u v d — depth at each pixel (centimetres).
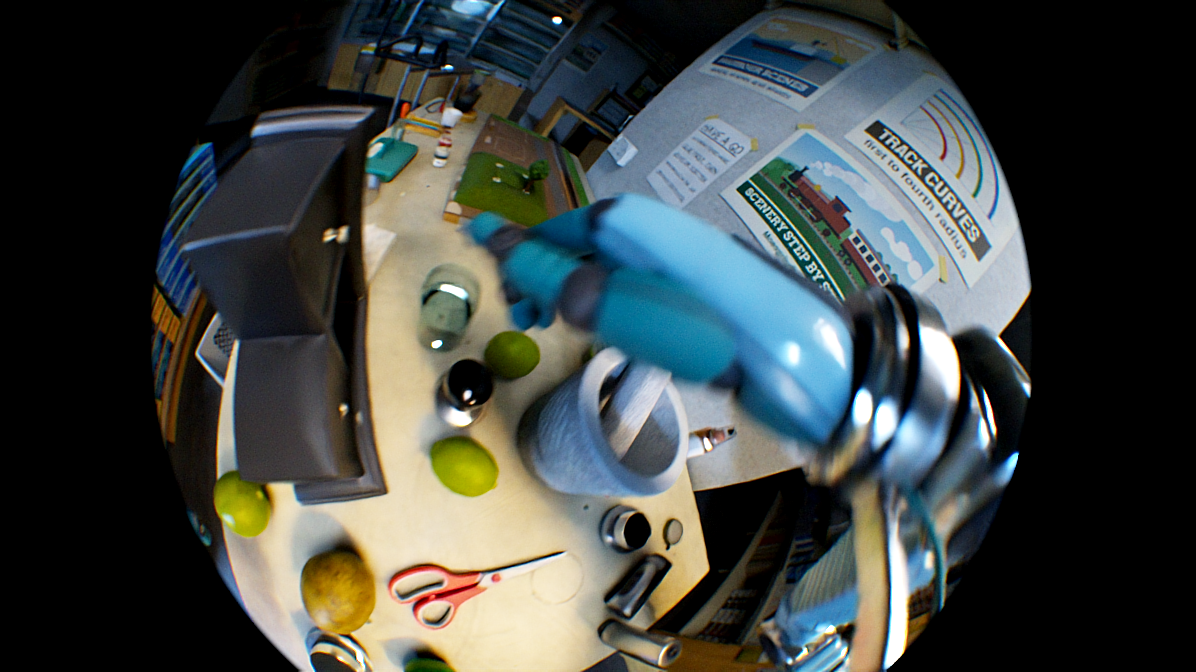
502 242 6.4
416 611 9.6
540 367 36.0
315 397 8.9
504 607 15.4
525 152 66.0
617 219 5.6
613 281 5.4
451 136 50.2
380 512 14.4
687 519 37.9
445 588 13.1
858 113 16.5
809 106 25.8
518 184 46.7
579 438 18.1
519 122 265.5
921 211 11.8
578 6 110.2
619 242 5.7
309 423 7.9
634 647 13.3
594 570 23.8
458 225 38.0
